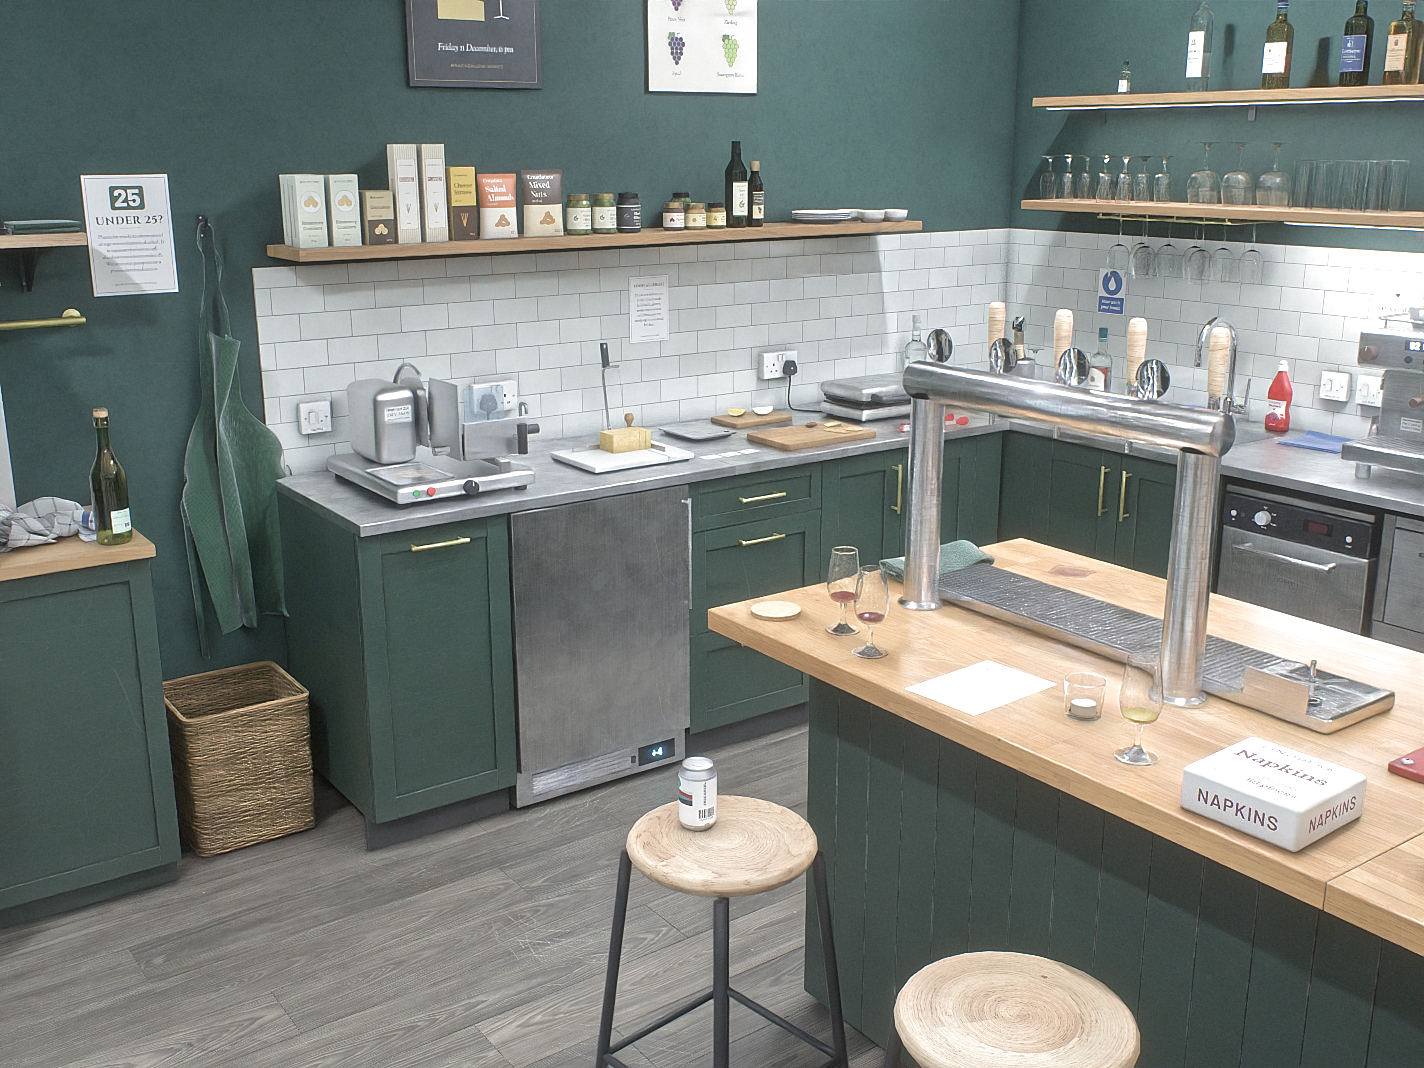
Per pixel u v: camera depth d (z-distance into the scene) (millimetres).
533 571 3832
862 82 4931
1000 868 2567
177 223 3722
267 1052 2964
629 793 4137
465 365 4274
